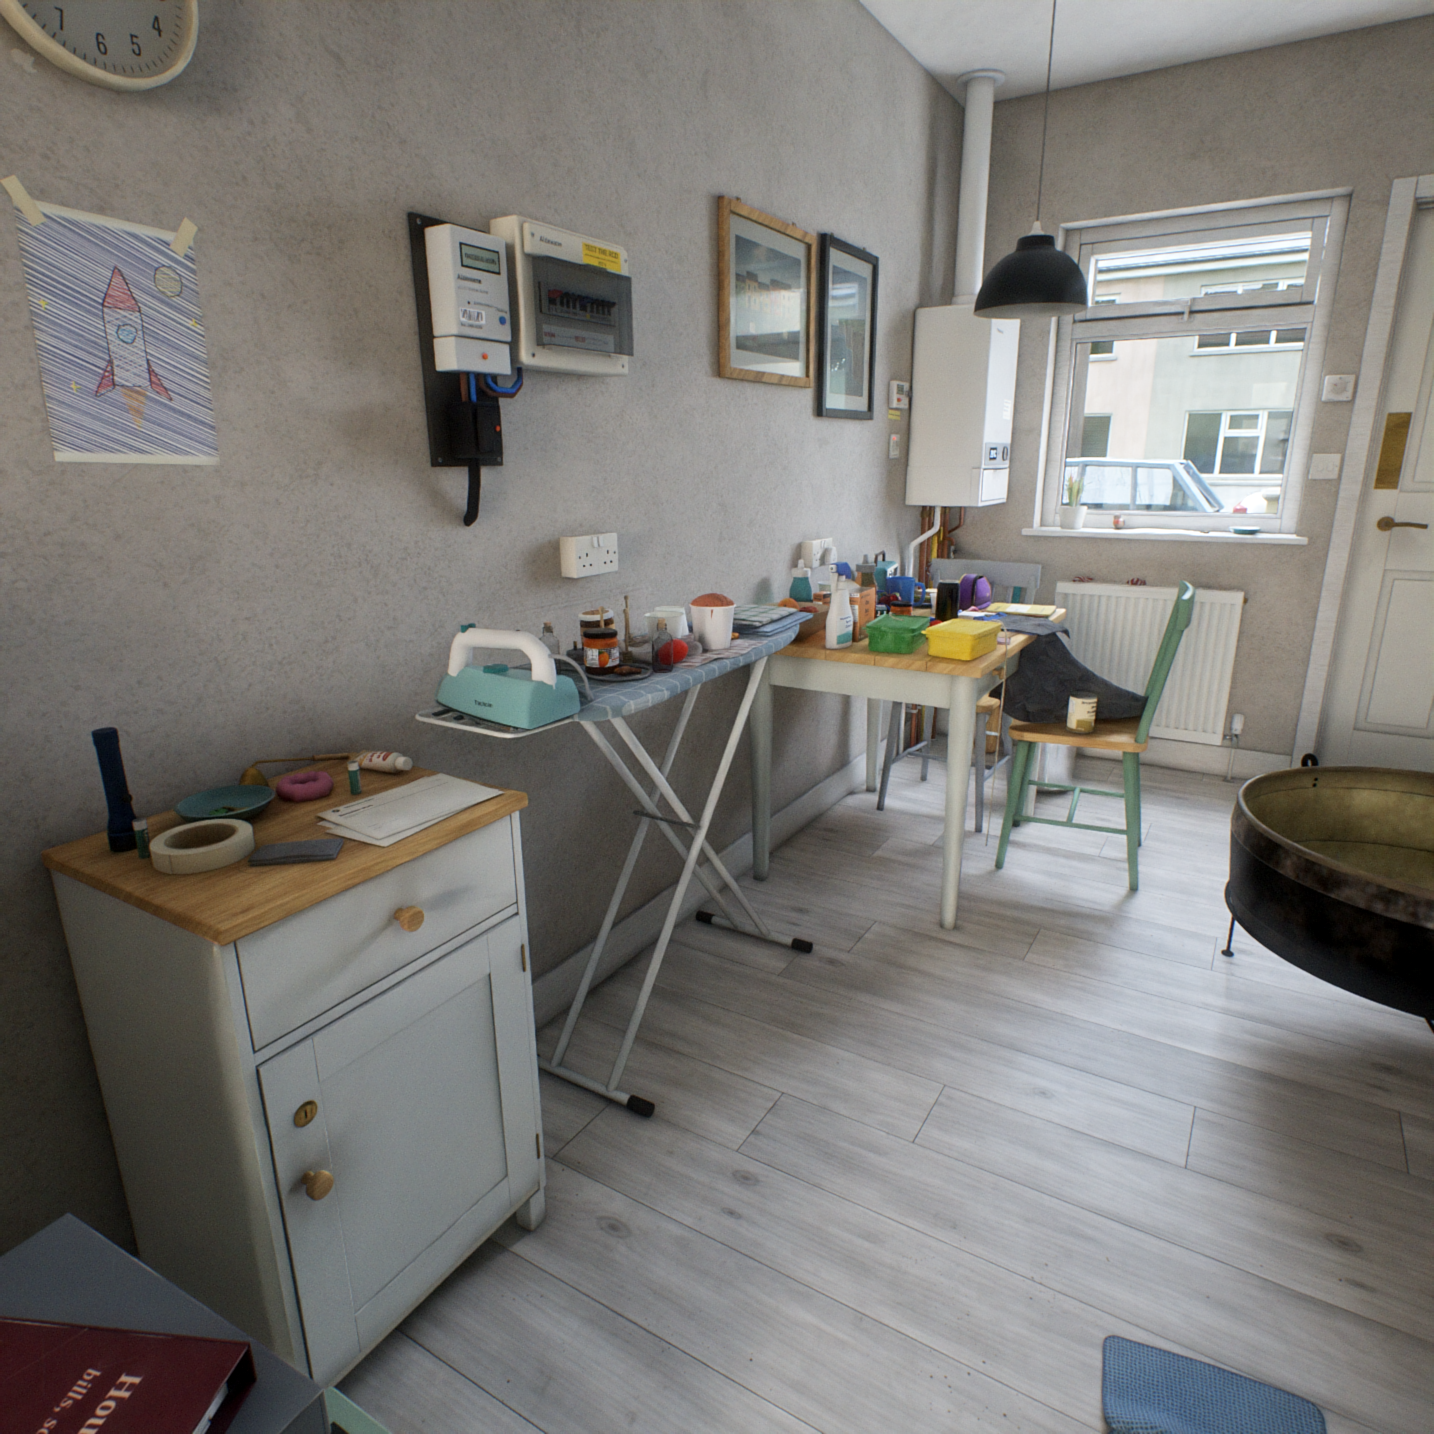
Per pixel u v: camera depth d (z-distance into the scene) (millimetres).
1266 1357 1316
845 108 2756
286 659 1435
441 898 1250
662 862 2464
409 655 1640
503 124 1655
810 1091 1874
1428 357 3116
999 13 2821
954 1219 1558
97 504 1178
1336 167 3053
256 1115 1050
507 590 1826
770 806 2980
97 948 1153
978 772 3106
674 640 1793
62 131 1090
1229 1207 1578
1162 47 3069
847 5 2678
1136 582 3587
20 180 1062
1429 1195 1599
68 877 1147
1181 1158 1688
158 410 1224
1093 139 3391
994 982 2255
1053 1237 1521
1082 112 3389
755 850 2784
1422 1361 1308
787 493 2780
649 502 2189
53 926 1202
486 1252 1501
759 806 2734
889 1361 1315
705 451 2365
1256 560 3445
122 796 1146
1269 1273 1451
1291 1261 1472
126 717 1244
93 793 1222
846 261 2885
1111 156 3375
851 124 2803
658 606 2281
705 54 2133
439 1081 1295
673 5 2011
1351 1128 1759
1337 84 3002
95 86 1112
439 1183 1324
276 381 1359
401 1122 1244
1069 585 3716
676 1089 1884
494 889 1337
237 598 1354
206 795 1293
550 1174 1663
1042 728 2771
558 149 1778
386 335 1508
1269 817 2306
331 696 1514
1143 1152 1703
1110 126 3354
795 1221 1557
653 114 2005
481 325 1581
